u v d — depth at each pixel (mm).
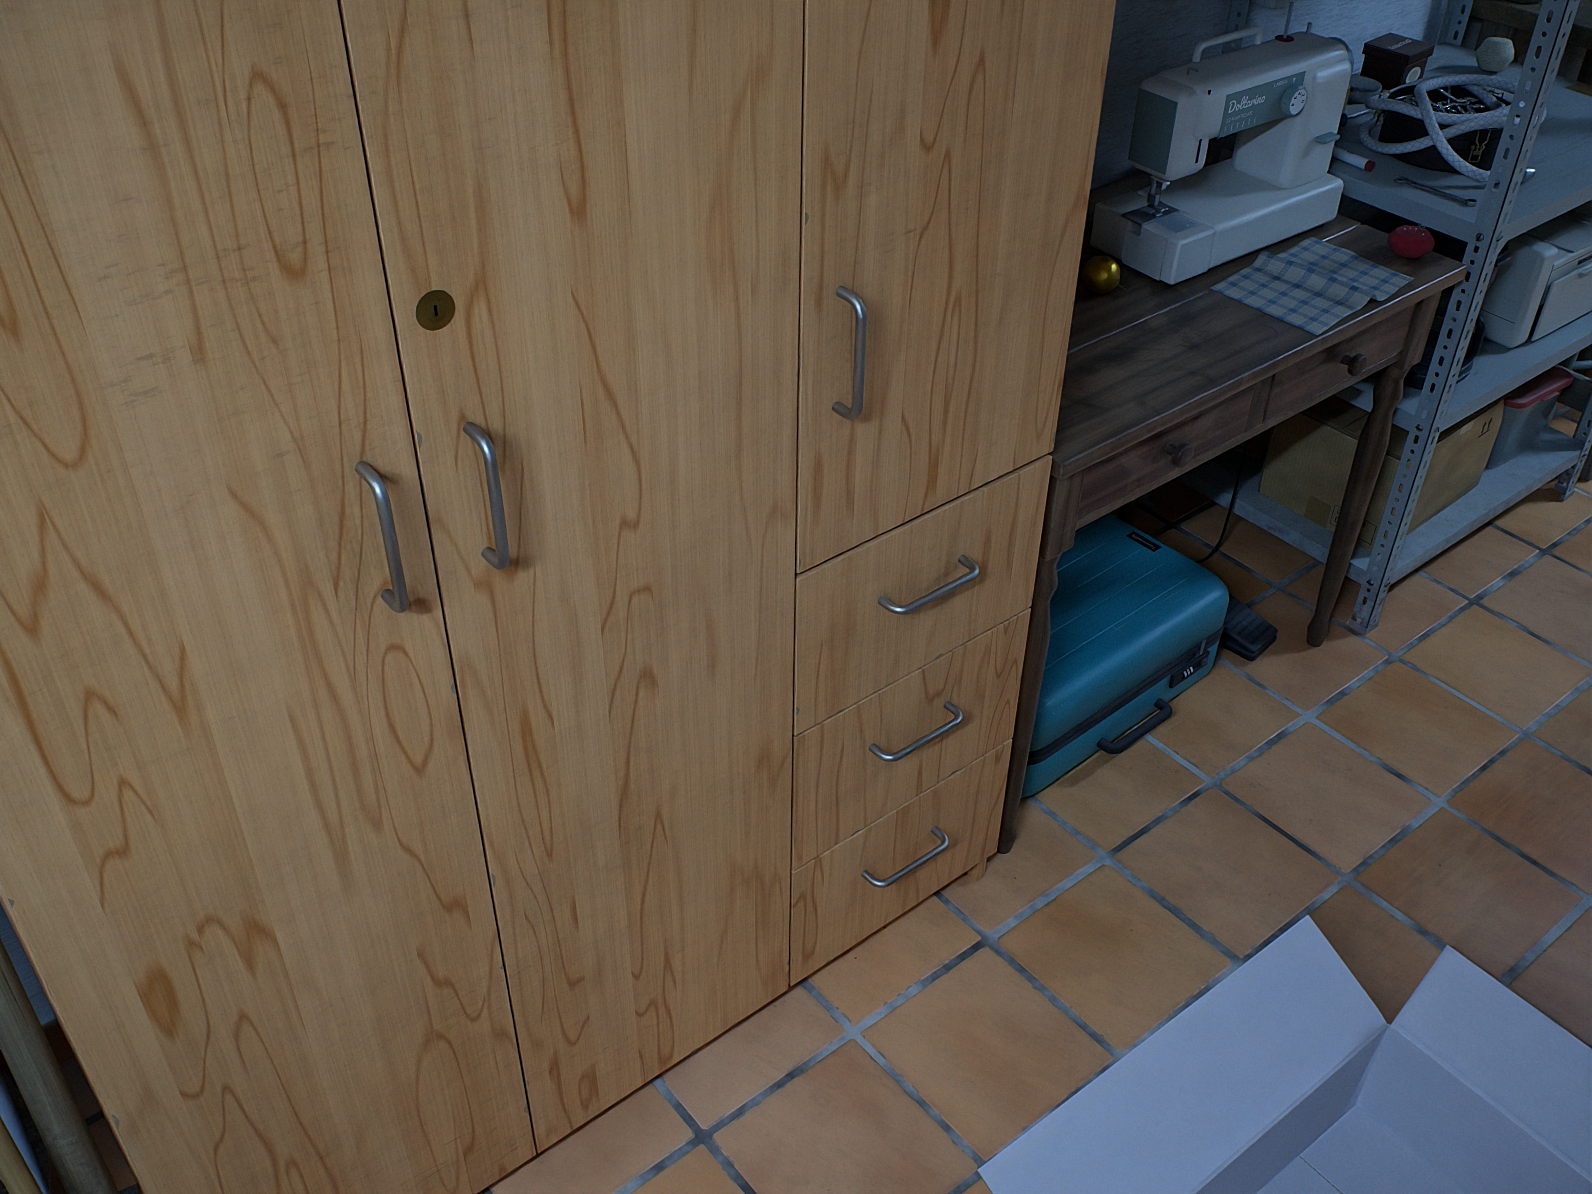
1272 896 2280
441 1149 1713
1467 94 2561
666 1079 2018
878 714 1846
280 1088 1486
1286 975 1871
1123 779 2473
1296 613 2822
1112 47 2382
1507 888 2298
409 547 1253
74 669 1110
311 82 1005
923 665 1863
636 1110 1981
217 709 1210
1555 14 2088
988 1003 2121
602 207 1207
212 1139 1460
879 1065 2039
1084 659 2380
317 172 1039
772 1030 2081
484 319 1188
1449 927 2237
